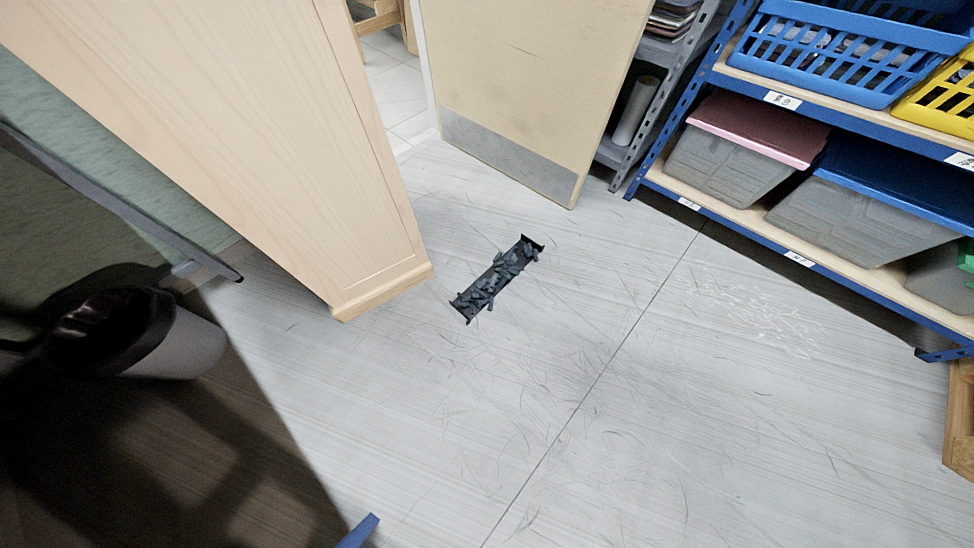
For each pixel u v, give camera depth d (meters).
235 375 0.912
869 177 0.813
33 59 0.310
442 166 1.428
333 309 0.936
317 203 0.627
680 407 0.861
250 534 0.714
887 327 0.989
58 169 0.620
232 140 0.462
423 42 1.213
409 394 0.881
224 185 0.500
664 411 0.855
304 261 0.723
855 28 0.637
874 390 0.884
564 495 0.753
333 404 0.867
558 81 0.908
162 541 0.708
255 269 1.117
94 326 0.770
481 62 1.049
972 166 0.636
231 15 0.365
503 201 1.303
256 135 0.474
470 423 0.840
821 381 0.898
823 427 0.832
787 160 0.869
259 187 0.537
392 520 0.727
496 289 1.066
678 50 0.868
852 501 0.745
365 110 0.535
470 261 1.134
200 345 0.857
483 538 0.709
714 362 0.929
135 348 0.692
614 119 1.374
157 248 0.918
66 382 0.902
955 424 0.820
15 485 0.766
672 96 1.272
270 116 0.465
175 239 0.851
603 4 0.705
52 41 0.309
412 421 0.843
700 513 0.733
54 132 0.649
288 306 1.035
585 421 0.842
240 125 0.453
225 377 0.908
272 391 0.887
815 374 0.909
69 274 0.805
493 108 1.158
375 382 0.900
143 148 0.409
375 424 0.839
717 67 0.814
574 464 0.788
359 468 0.784
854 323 0.997
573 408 0.860
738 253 1.151
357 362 0.932
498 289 1.065
